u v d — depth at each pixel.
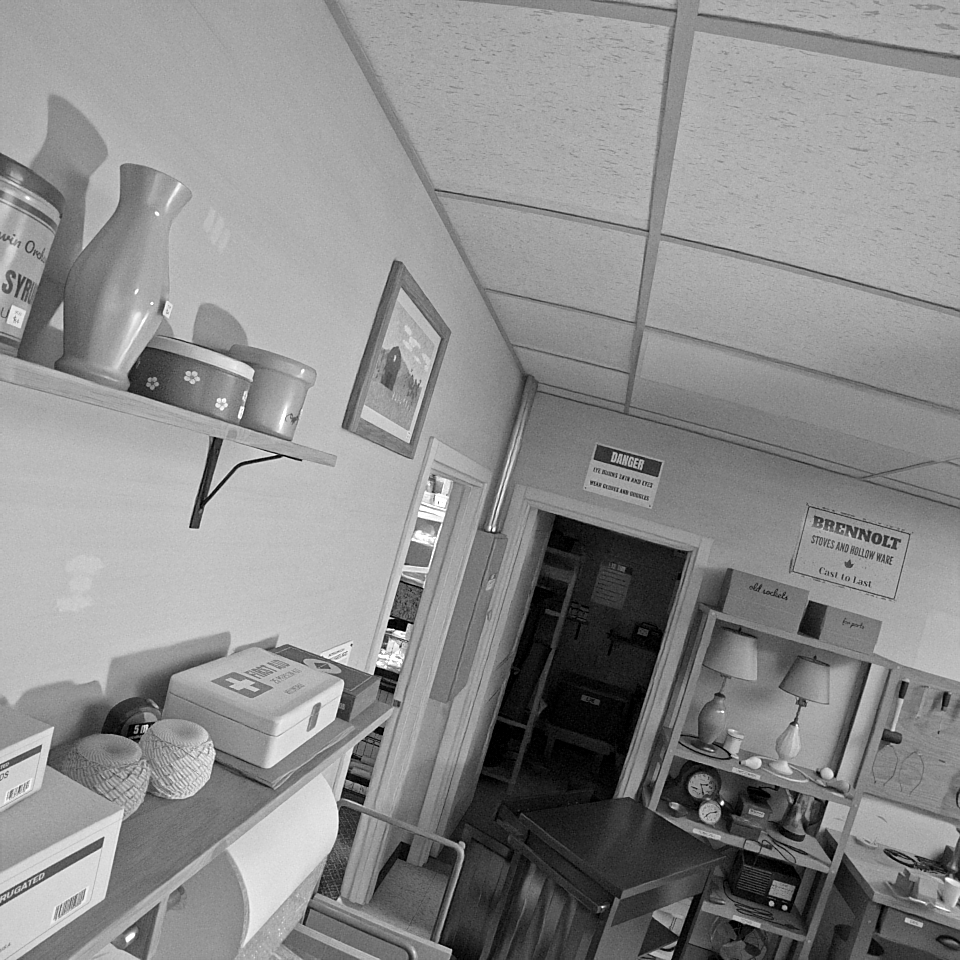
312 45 0.857
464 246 1.701
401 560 1.973
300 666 1.086
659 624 5.916
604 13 0.745
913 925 2.389
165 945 0.788
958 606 2.971
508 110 1.026
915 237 1.009
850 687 3.042
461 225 1.566
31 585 0.659
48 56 0.509
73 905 0.486
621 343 2.161
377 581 1.849
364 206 1.160
